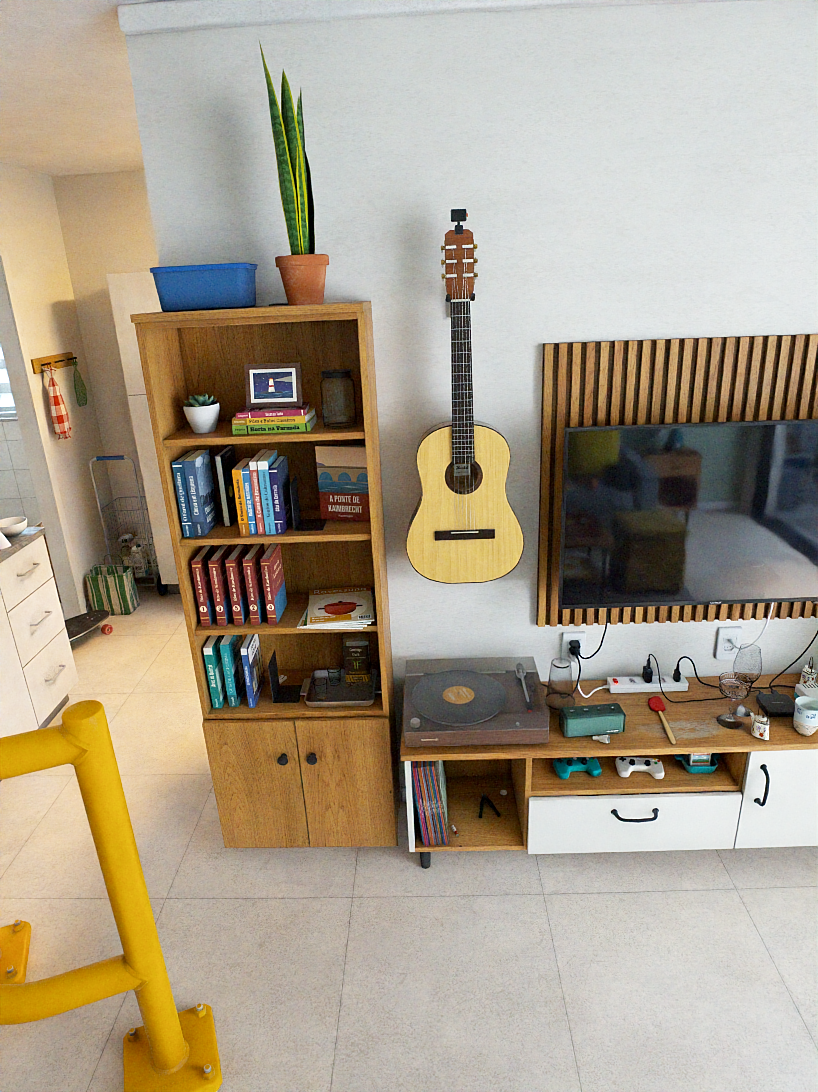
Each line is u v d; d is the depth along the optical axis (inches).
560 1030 68.90
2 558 106.91
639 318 77.16
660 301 76.46
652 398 79.35
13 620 109.96
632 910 81.95
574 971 74.92
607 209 73.28
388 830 88.92
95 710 52.66
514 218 73.81
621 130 70.59
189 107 70.65
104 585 162.90
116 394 171.75
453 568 81.54
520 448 82.71
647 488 76.87
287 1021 71.01
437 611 90.63
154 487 163.16
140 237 158.70
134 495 181.08
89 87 91.86
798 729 79.65
